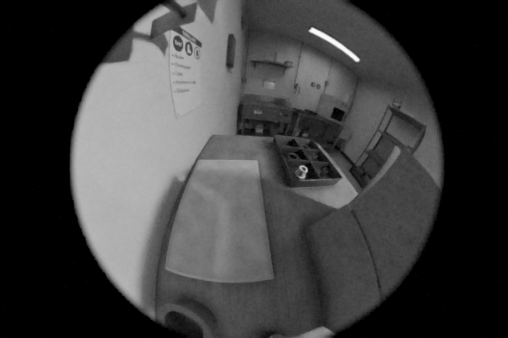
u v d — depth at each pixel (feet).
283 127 8.438
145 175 0.427
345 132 6.636
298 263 0.486
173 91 0.562
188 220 0.613
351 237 0.267
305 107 7.113
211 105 1.579
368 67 2.168
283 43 3.613
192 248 0.463
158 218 0.496
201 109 1.226
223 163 1.166
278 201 0.914
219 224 0.649
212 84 1.382
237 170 1.107
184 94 0.734
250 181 1.011
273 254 0.549
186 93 0.762
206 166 1.092
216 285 0.324
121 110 0.173
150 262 0.243
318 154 1.565
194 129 1.134
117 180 0.201
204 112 1.350
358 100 5.314
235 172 1.080
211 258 0.446
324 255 0.388
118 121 0.175
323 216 0.796
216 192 0.861
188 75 0.673
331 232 0.401
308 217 0.794
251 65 4.858
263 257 0.502
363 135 5.611
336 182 1.082
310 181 0.978
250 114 5.560
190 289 0.244
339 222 0.367
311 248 0.526
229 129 3.773
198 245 0.492
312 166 1.184
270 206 0.867
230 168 1.117
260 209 0.792
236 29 1.399
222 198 0.825
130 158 0.299
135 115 0.283
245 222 0.693
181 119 0.812
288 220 0.771
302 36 2.680
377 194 0.197
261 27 2.509
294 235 0.667
